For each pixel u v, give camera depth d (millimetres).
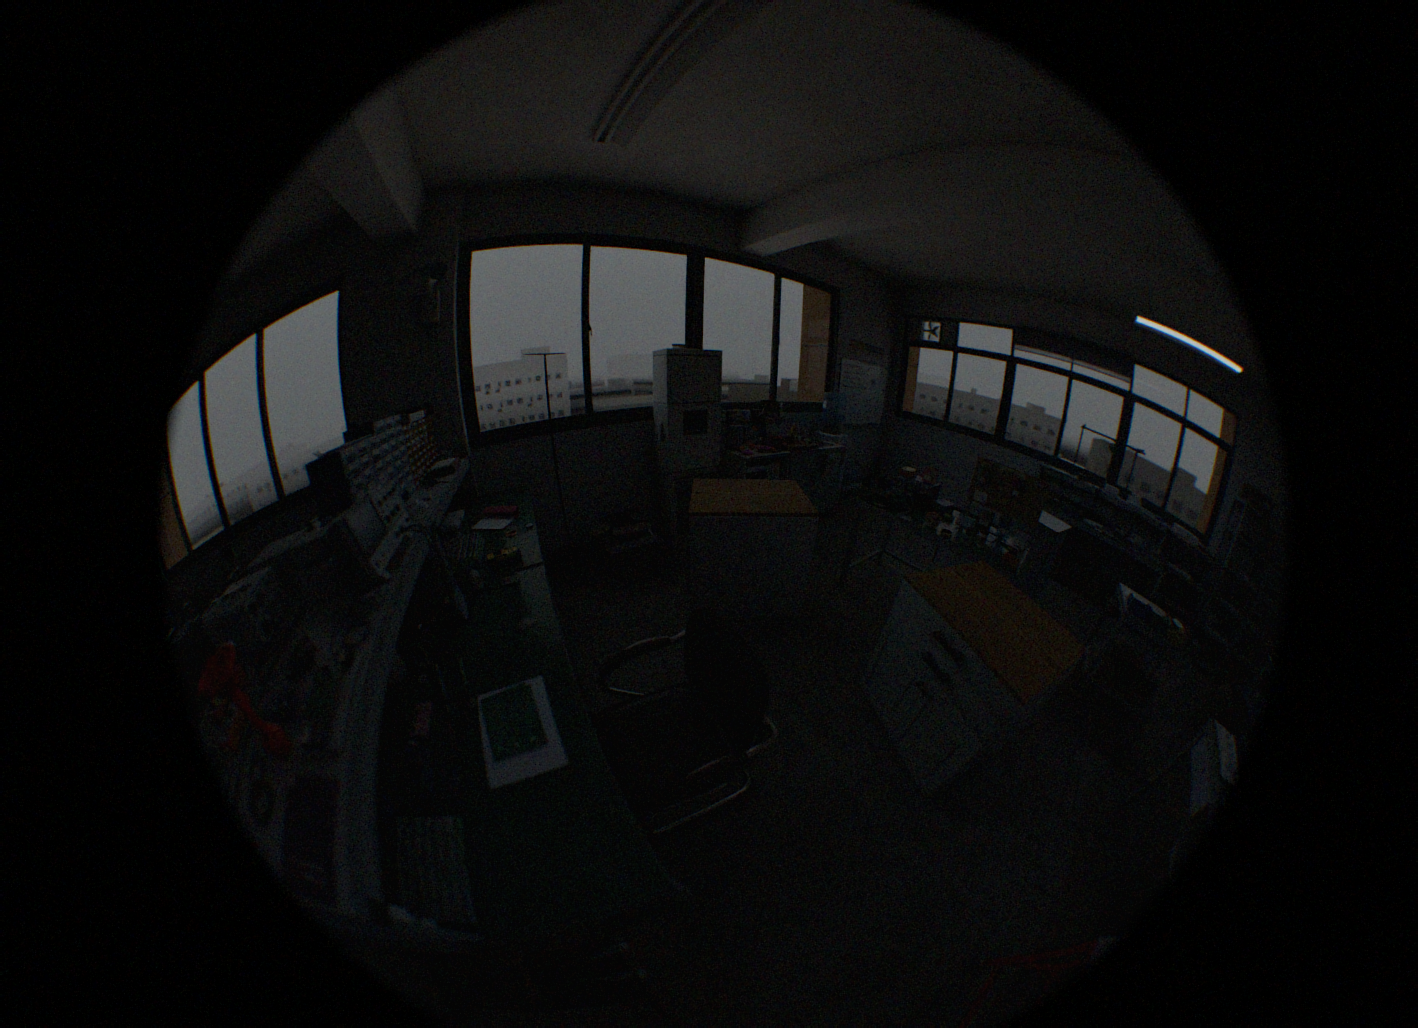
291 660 246
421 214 829
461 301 1439
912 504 2115
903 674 1313
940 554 1764
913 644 1259
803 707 1578
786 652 1940
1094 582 2139
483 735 591
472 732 589
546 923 249
